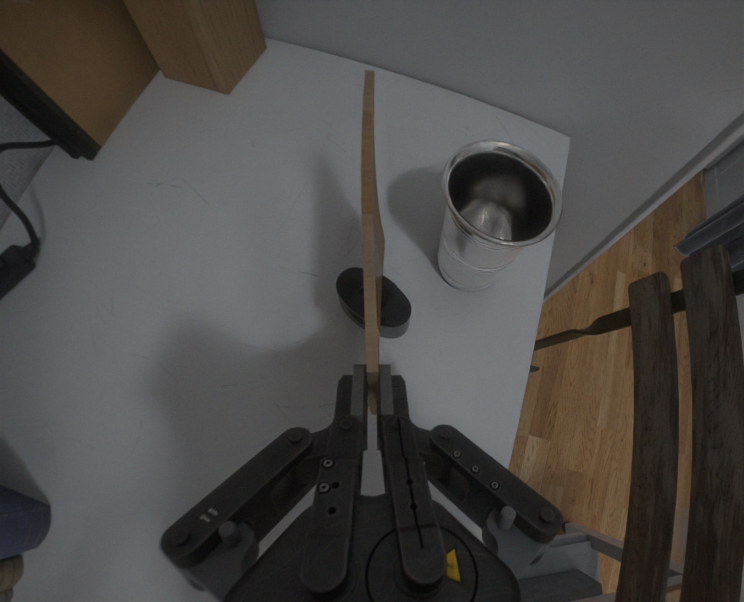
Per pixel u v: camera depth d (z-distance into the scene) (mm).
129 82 252
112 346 225
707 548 230
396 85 320
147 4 205
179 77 271
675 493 274
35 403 205
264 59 299
